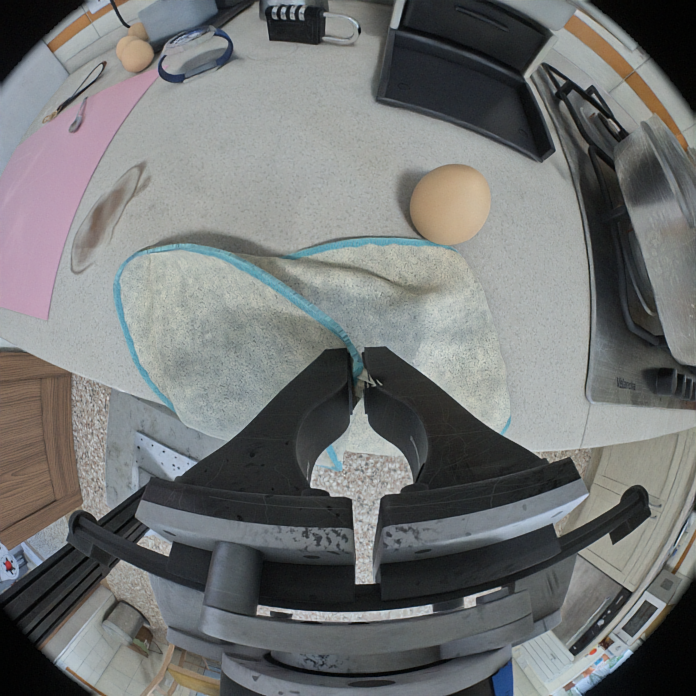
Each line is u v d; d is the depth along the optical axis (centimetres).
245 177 14.8
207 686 49.9
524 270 15.5
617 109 14.7
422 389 7.9
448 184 10.3
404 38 13.4
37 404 70.6
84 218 14.0
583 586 63.6
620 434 16.0
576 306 15.8
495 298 15.3
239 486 5.4
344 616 101.6
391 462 104.9
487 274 15.4
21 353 60.0
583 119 16.6
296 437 6.7
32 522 47.6
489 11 6.7
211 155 14.7
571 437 15.5
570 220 16.0
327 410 8.2
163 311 12.8
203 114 14.7
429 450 6.0
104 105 14.0
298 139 15.0
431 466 5.6
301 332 11.5
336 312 13.2
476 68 14.6
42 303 13.5
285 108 15.0
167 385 13.0
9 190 12.7
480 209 10.6
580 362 15.7
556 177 16.1
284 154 14.9
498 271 15.4
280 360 12.7
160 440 54.9
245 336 12.8
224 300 12.6
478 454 5.6
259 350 12.8
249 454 6.2
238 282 11.7
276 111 15.0
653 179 6.9
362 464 104.3
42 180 13.4
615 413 15.9
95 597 75.4
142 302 13.8
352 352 9.5
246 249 14.7
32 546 84.4
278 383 13.1
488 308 14.4
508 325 15.4
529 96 13.6
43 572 10.3
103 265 14.1
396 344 13.7
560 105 16.3
